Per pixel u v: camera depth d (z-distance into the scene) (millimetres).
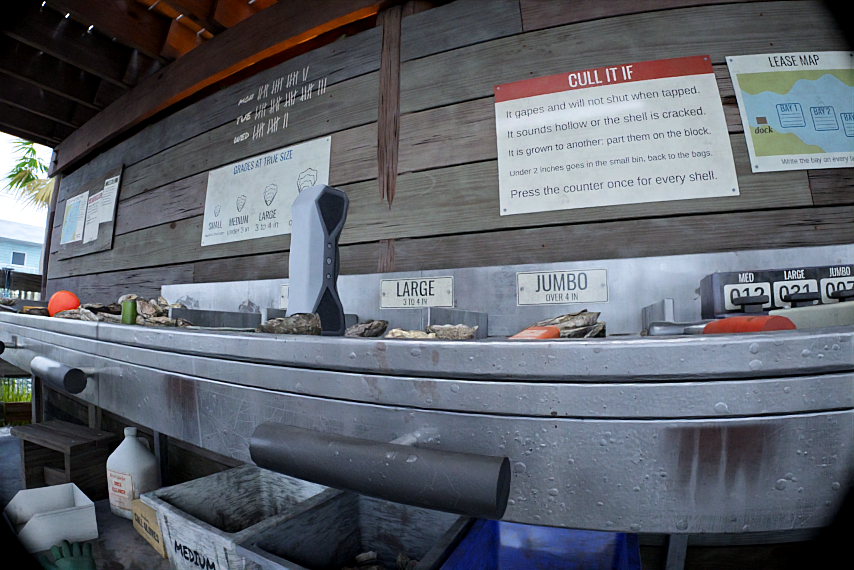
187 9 1446
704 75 818
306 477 154
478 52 1083
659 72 866
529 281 897
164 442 1372
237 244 1389
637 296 797
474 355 178
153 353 281
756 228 744
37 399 2038
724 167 784
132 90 1946
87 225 2011
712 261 738
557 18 995
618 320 807
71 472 1138
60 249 2198
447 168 1078
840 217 658
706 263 743
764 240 734
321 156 1269
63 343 371
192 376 261
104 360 322
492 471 126
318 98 1316
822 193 681
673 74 851
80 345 347
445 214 1063
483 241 1011
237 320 1121
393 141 1156
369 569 835
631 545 624
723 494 128
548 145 967
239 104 1505
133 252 1727
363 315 1068
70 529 814
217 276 1417
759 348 129
